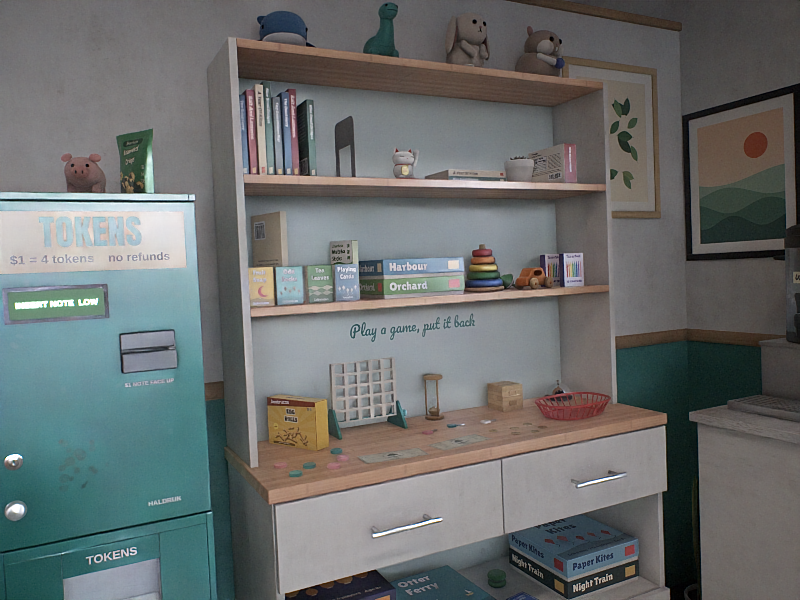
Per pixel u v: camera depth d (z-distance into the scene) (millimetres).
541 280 1906
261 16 1673
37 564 1190
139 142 1477
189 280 1303
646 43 2367
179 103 1642
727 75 2279
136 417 1262
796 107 2068
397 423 1826
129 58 1588
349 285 1663
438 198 1959
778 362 1870
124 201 1264
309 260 1779
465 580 1818
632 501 1933
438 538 1502
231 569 1719
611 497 1742
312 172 1583
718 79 2311
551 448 1654
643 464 1794
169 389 1289
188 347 1304
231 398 1619
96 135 1558
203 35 1666
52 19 1513
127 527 1265
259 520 1439
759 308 2223
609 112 2289
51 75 1514
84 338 1219
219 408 1698
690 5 2394
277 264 1619
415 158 1773
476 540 1549
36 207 1181
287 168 1555
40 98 1504
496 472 1572
